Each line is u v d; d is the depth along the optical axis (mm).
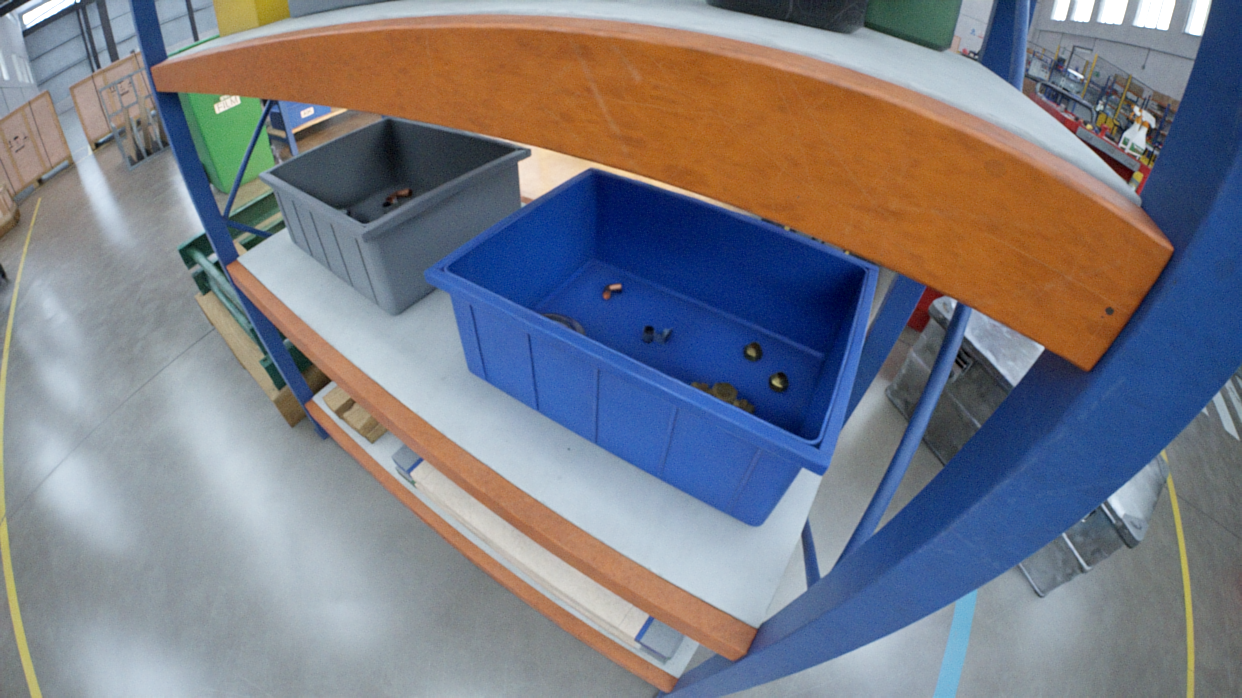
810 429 394
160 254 1756
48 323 1360
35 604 550
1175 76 4324
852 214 106
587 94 128
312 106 2540
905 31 254
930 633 776
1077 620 712
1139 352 69
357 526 942
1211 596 585
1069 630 700
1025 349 935
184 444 1029
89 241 1941
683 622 362
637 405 398
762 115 105
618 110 126
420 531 951
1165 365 64
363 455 925
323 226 594
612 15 132
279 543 882
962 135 79
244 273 692
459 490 808
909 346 1434
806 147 103
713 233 569
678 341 594
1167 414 67
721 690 450
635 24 125
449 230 626
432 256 620
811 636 246
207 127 1887
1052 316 85
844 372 365
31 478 807
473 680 736
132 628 635
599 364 372
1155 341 64
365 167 821
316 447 1079
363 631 776
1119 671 571
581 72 124
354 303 634
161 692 559
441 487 809
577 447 483
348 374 540
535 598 744
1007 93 153
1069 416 90
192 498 918
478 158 730
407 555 908
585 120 134
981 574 139
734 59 99
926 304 1407
